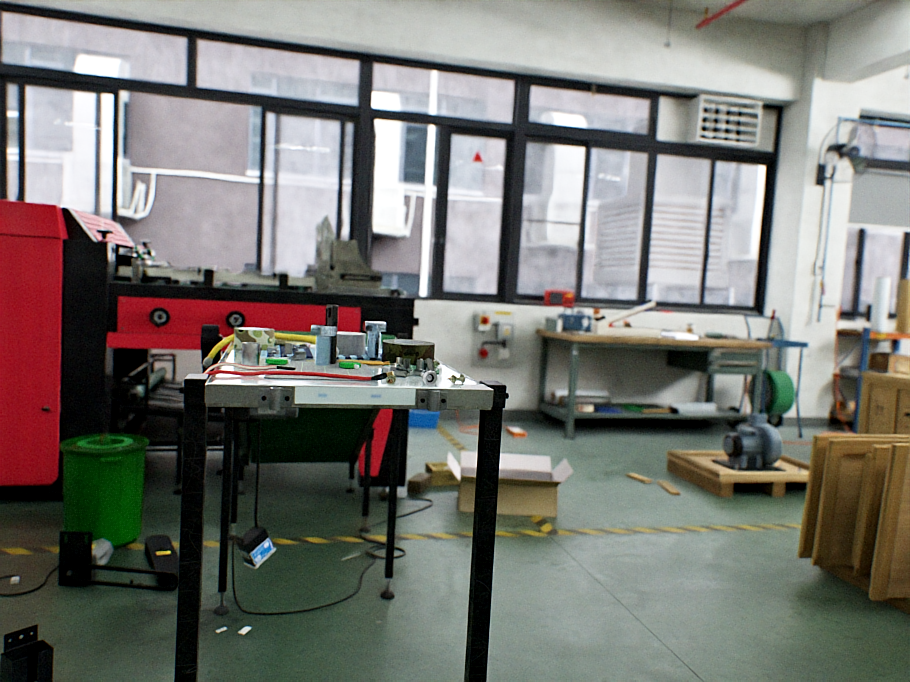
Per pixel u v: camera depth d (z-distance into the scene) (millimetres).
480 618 1561
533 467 4056
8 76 5526
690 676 2259
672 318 6698
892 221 7379
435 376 1483
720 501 4220
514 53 6140
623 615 2652
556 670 2244
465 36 6031
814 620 2714
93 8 5436
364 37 5840
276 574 2843
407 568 2969
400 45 5912
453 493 4069
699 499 4235
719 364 5975
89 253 3480
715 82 6600
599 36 6305
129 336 3548
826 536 3080
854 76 6502
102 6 5386
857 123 6792
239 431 3152
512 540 3366
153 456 4532
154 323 3537
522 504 3746
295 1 5696
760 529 3743
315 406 1385
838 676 2321
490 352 6298
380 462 3896
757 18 6586
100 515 2962
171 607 2526
